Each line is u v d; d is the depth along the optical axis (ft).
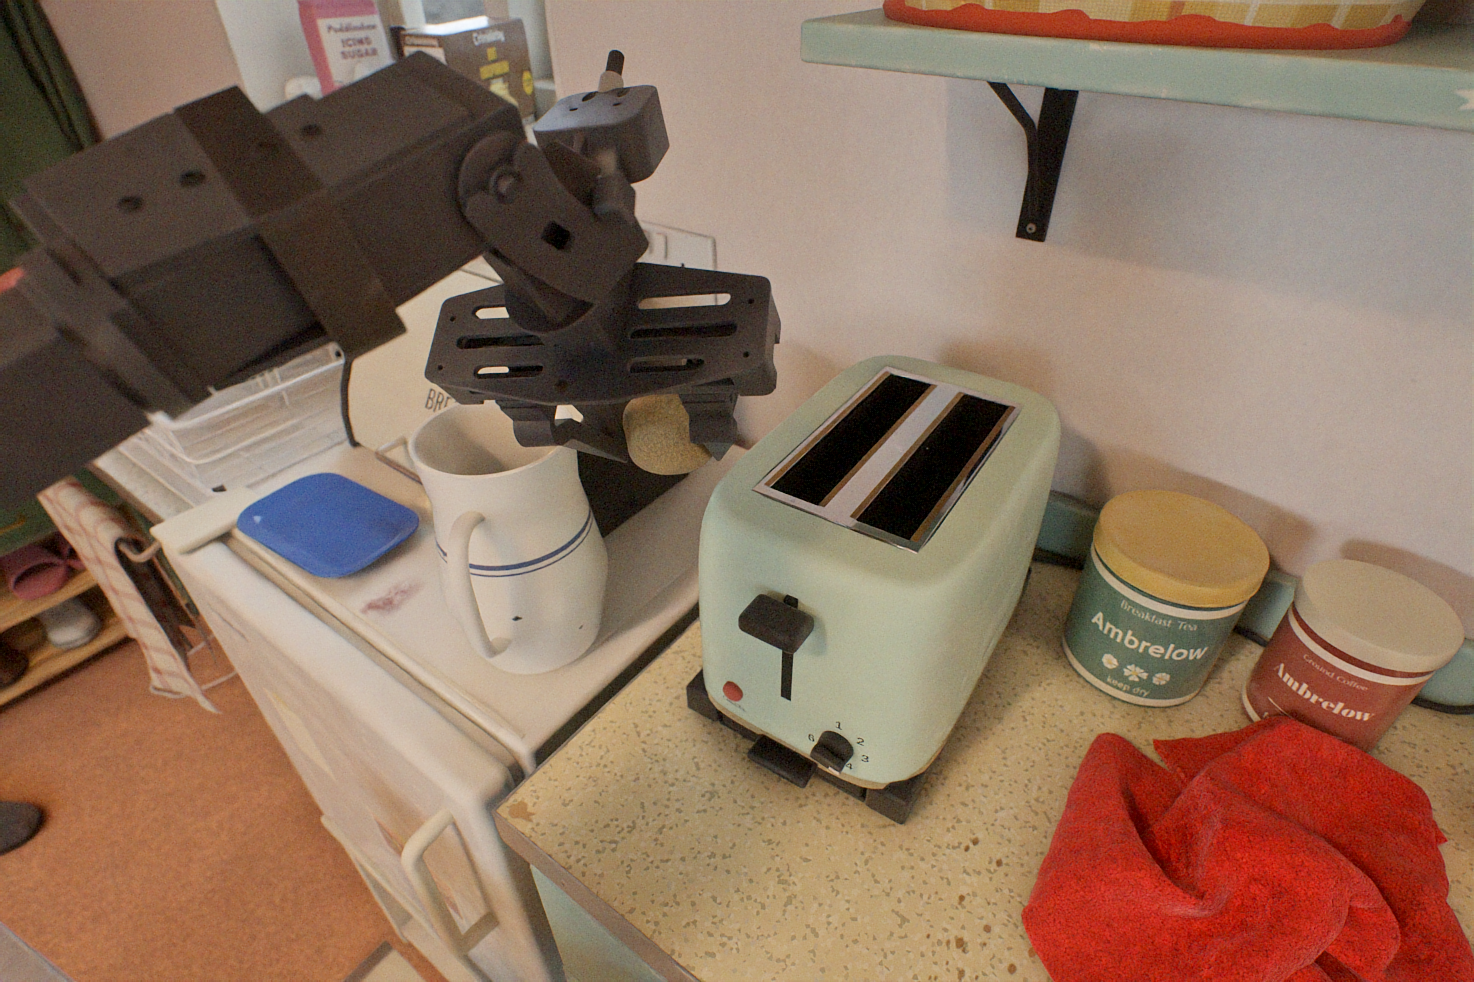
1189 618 1.685
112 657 5.822
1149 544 1.740
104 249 0.578
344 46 3.452
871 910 1.494
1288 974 1.307
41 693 5.551
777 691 1.578
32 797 4.891
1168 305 1.852
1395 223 1.532
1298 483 1.875
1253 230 1.677
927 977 1.399
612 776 1.729
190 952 4.155
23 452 0.551
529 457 1.975
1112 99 1.712
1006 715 1.859
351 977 4.049
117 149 0.648
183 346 0.620
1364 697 1.599
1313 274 1.652
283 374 3.655
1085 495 2.230
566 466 1.730
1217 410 1.903
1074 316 1.997
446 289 2.708
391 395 2.624
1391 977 1.311
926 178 2.049
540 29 3.714
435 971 4.081
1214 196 1.689
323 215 0.615
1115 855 1.438
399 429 2.628
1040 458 1.637
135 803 4.858
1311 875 1.337
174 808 4.831
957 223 2.059
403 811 2.216
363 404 2.720
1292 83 1.031
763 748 1.704
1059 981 1.361
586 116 1.038
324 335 0.689
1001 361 2.179
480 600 1.792
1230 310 1.779
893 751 1.518
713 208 2.514
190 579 2.429
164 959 4.127
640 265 1.072
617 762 1.757
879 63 1.339
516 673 1.992
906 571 1.337
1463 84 0.938
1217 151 1.646
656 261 2.737
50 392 0.547
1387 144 1.482
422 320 2.635
